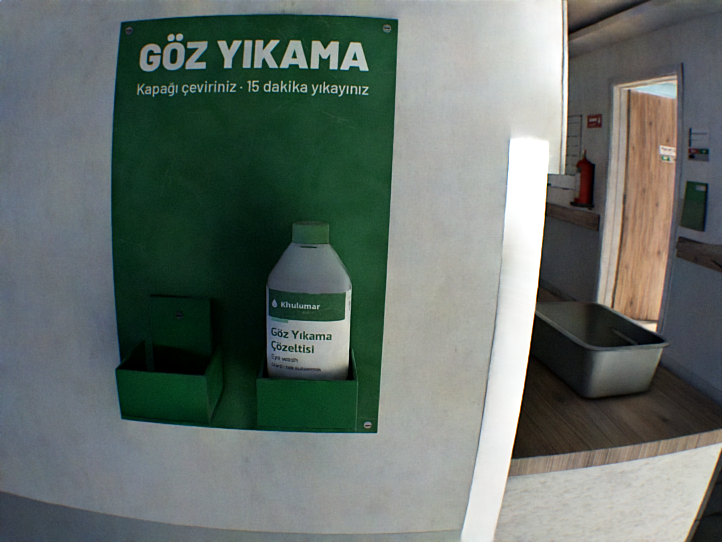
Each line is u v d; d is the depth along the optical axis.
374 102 0.533
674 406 0.784
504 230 0.572
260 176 0.540
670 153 4.168
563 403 0.822
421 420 0.611
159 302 0.550
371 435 0.611
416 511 0.639
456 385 0.606
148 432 0.592
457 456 0.626
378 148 0.543
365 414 0.600
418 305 0.583
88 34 0.496
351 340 0.581
